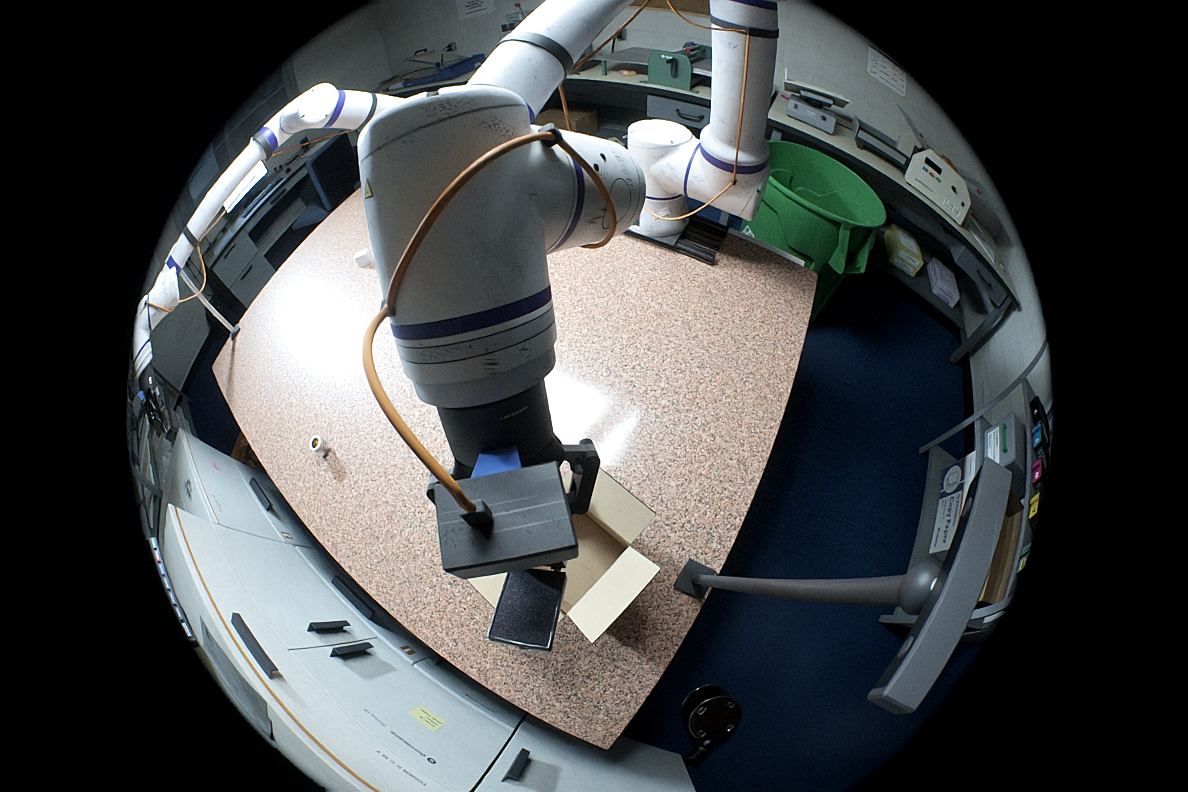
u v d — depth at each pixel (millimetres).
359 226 1141
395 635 932
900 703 59
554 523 169
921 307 1751
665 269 925
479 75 241
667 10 1186
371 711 492
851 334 1673
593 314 875
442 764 445
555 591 354
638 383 795
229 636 321
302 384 857
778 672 1077
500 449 220
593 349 835
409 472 740
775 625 1165
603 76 1405
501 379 192
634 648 582
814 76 1179
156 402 322
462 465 252
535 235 179
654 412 766
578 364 821
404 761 387
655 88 1305
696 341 830
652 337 840
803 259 1230
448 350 174
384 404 124
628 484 709
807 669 1061
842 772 693
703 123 1399
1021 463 585
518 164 154
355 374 853
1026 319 718
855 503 1326
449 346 173
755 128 519
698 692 1041
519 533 166
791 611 1180
